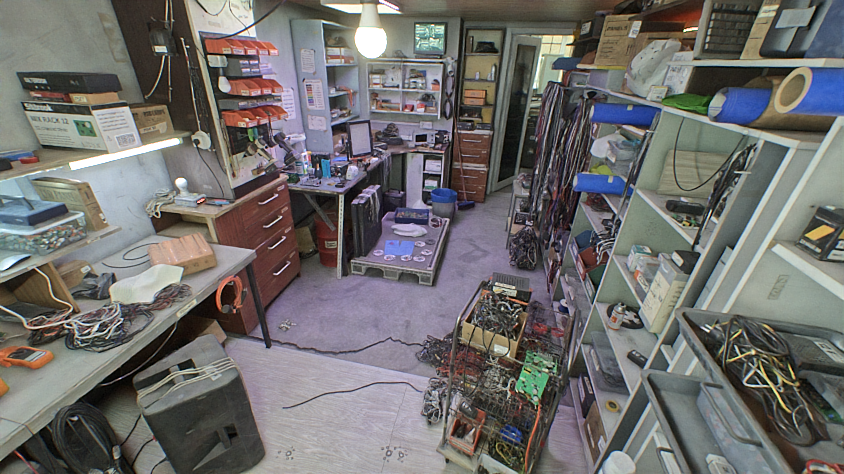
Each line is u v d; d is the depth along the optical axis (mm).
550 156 2831
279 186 2645
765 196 835
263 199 2472
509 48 4404
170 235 2185
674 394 962
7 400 1130
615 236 1884
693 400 947
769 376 739
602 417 1604
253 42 2082
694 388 954
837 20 714
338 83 4342
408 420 1945
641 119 1782
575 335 1262
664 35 1723
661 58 1598
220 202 2148
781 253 726
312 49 3362
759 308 834
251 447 1634
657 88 1504
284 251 2831
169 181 2261
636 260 1548
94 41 1746
